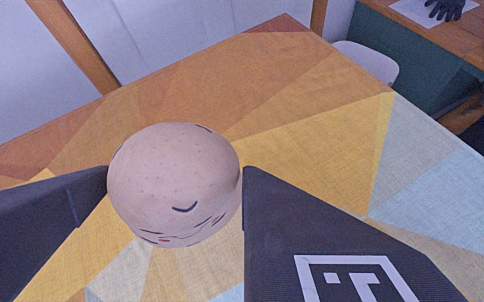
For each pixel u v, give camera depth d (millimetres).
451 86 1049
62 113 909
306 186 322
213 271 285
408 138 337
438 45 956
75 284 298
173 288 281
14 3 626
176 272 290
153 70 973
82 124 437
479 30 916
